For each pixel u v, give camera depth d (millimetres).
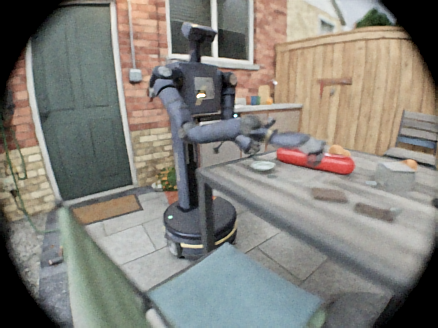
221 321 478
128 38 1931
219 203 1527
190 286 582
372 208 512
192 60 1039
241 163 945
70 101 1850
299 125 3049
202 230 974
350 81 2346
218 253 726
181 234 1202
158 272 1229
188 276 624
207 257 715
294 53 2895
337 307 901
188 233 1200
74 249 271
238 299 534
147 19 1981
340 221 492
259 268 650
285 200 605
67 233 300
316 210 547
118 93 2116
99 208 1951
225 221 1306
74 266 236
